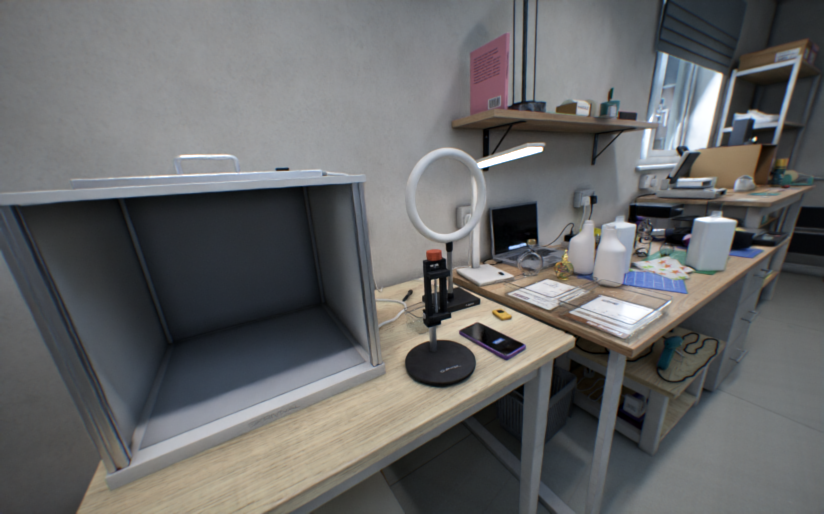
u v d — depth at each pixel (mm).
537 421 756
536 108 1047
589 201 1631
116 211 601
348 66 883
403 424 481
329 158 911
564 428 1321
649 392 1141
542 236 1572
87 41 609
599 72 1522
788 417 1310
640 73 1727
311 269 881
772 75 2457
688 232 1391
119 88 647
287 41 789
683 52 1894
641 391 1165
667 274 1032
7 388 657
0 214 305
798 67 2107
